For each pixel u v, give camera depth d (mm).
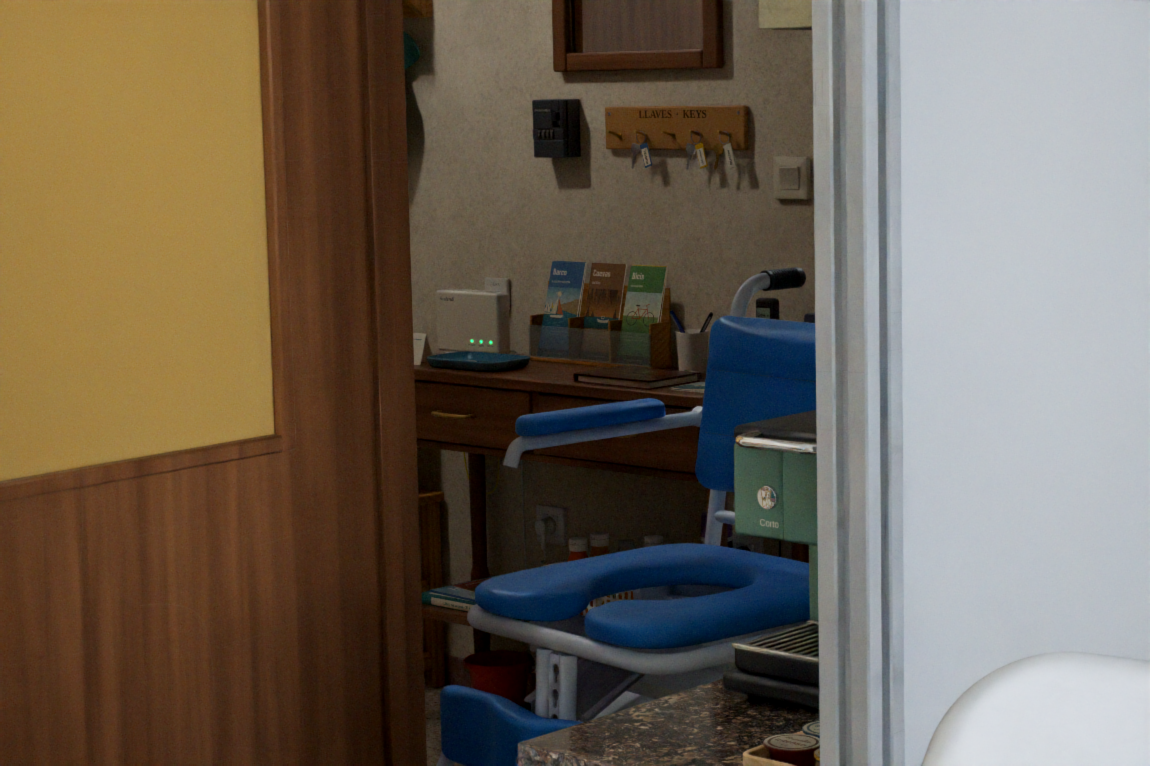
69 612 2545
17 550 2489
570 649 3221
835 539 1508
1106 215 1397
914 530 1514
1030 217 1432
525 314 5318
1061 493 1439
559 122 5130
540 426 3498
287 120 2734
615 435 3615
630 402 3628
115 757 2606
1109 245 1398
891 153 1480
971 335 1469
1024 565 1462
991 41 1437
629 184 5066
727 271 4910
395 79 2912
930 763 307
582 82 5126
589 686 3323
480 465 5400
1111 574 1422
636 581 3482
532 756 1859
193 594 2674
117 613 2595
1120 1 1376
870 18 1454
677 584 3513
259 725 2763
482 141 5350
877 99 1478
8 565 2482
